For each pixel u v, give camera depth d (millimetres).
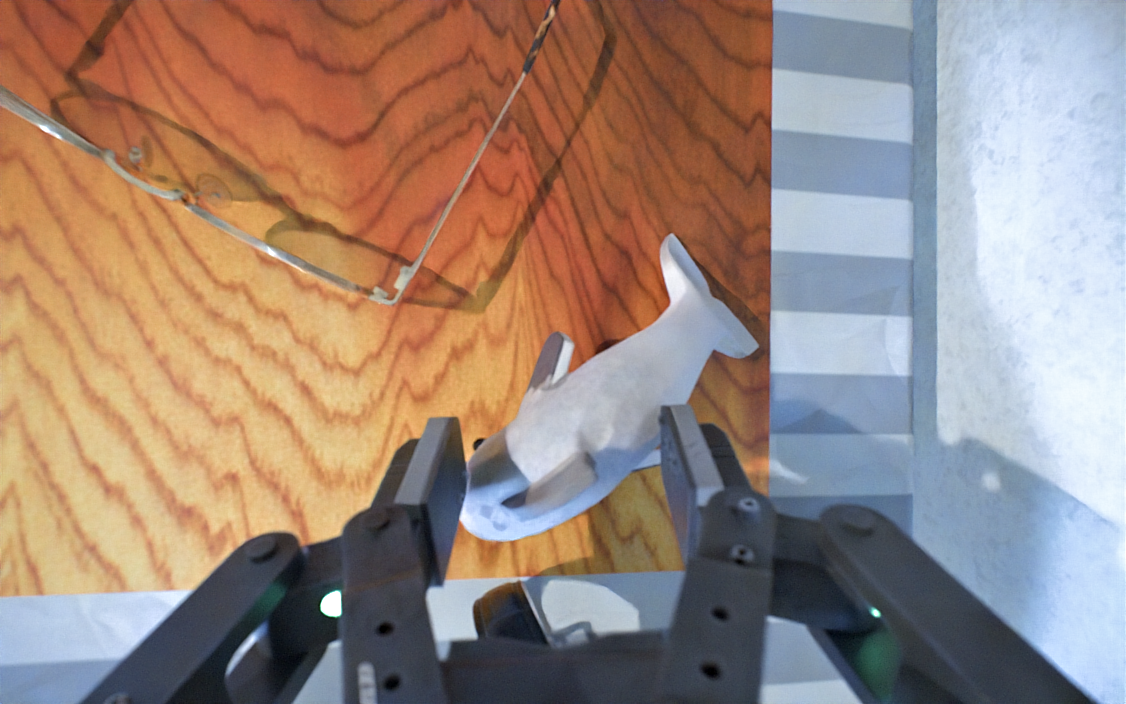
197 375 184
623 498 207
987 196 260
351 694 73
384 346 194
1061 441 226
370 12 196
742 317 216
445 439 138
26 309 177
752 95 219
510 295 202
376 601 86
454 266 199
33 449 176
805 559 102
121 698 78
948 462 277
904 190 230
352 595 87
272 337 188
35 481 176
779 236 220
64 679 176
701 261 214
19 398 176
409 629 81
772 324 219
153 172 184
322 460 190
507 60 204
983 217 262
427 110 199
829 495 221
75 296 179
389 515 112
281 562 102
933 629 82
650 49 213
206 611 93
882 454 225
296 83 192
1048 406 231
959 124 276
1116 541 206
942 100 286
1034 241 238
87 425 179
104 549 179
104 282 181
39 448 176
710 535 101
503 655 85
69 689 177
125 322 181
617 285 208
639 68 212
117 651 179
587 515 204
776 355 219
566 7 208
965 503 268
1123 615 204
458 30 201
